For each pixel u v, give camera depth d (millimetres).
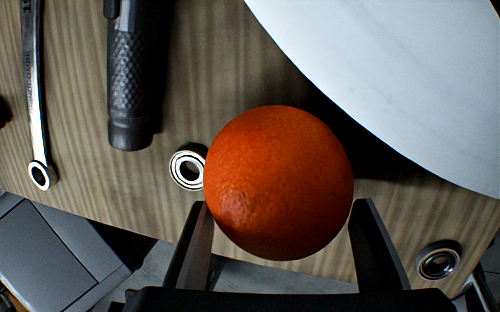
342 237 179
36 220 591
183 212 220
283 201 100
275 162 102
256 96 158
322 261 194
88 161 234
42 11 181
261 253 117
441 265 156
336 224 108
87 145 226
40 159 246
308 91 146
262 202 103
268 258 121
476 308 386
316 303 72
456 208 138
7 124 258
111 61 146
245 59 151
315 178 100
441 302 61
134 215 244
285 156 102
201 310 77
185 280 99
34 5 173
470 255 146
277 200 101
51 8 177
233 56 152
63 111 219
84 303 625
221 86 163
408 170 142
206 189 125
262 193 103
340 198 105
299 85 146
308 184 100
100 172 235
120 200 242
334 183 103
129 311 85
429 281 167
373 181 154
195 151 183
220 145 119
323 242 111
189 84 170
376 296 69
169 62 167
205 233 132
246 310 75
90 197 256
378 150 145
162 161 205
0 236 563
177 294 82
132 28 132
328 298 72
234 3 138
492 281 920
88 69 191
